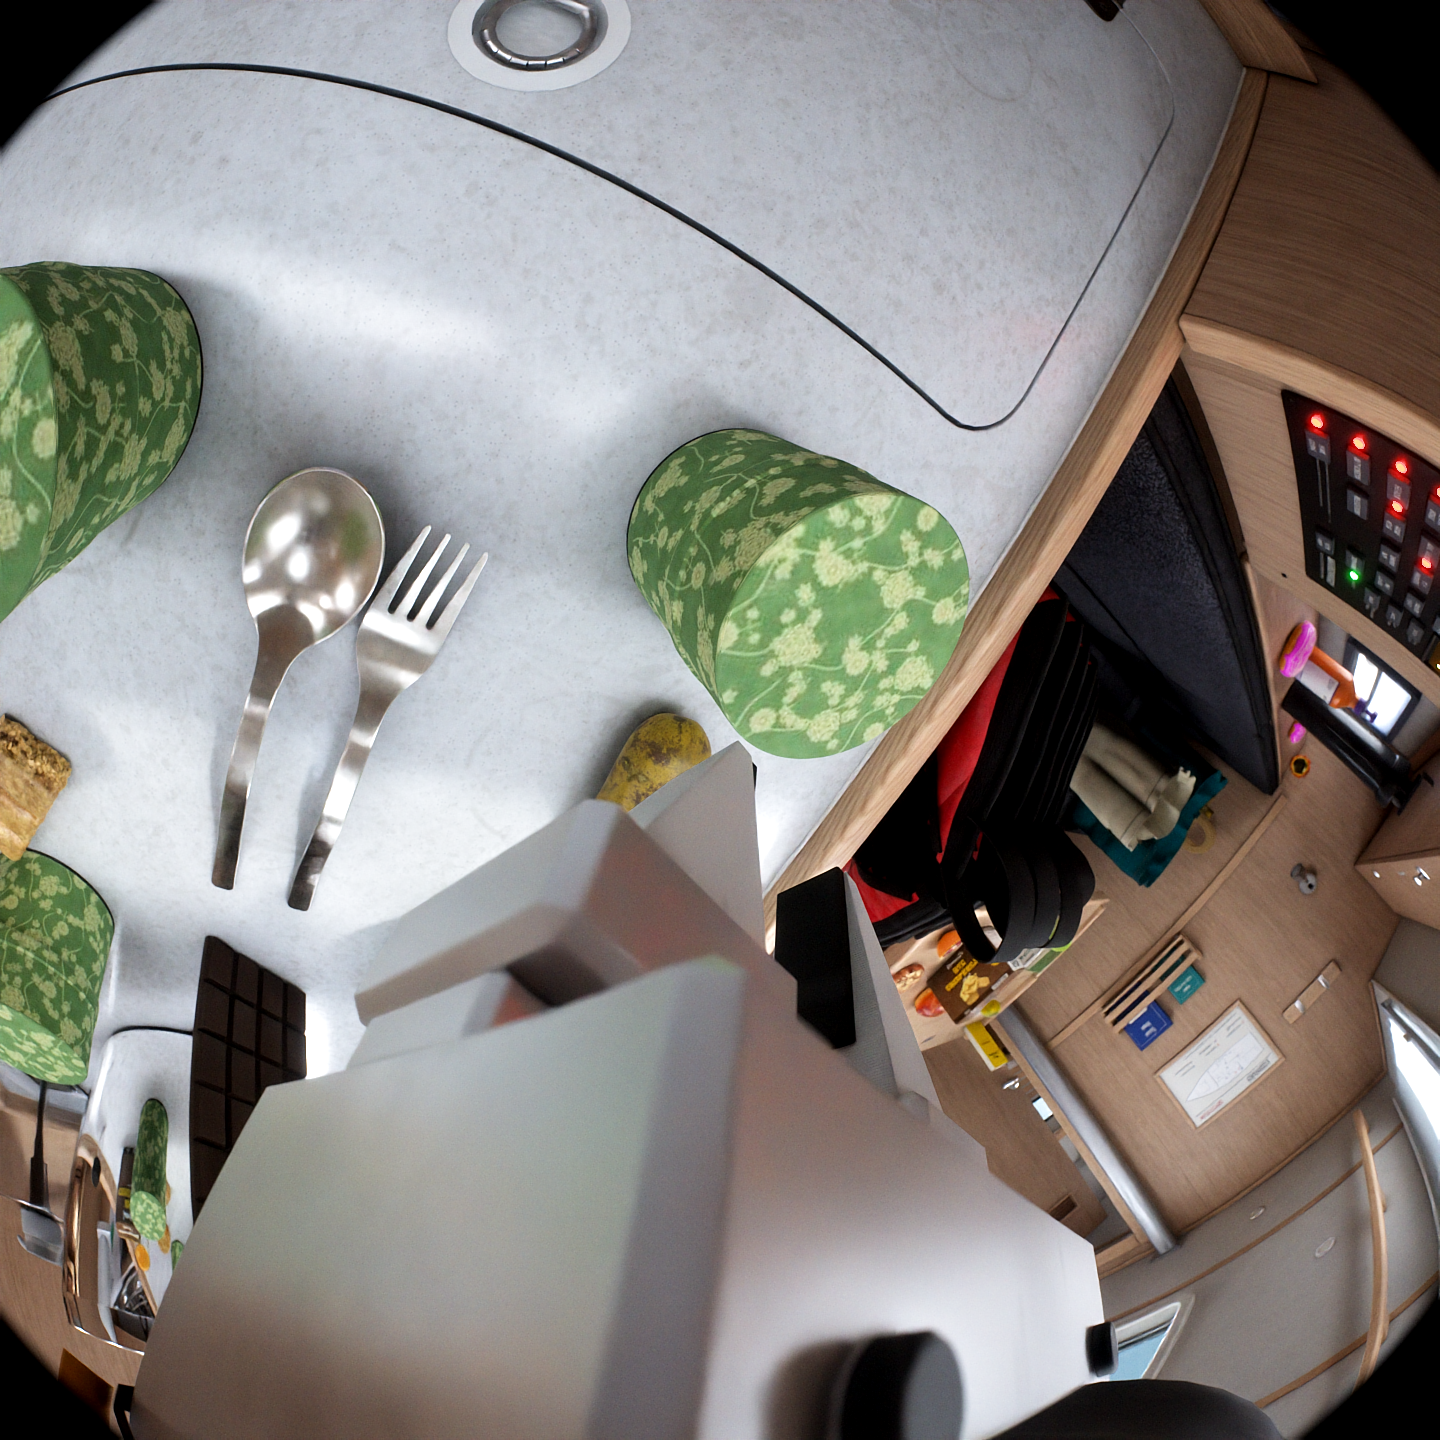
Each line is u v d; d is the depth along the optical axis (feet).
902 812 1.180
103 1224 0.365
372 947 0.862
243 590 0.491
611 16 0.270
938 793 1.039
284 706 0.583
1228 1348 1.401
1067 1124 5.936
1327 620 3.337
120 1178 0.460
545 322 0.469
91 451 0.212
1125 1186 4.759
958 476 0.752
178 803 0.578
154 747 0.525
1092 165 0.481
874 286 0.547
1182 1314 2.349
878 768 1.015
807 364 0.586
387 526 0.527
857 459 0.684
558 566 0.630
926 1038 5.305
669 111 0.363
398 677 0.614
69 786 0.482
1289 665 2.209
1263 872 4.877
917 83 0.381
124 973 0.669
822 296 0.540
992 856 1.113
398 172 0.322
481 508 0.558
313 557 0.500
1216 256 0.537
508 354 0.475
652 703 0.793
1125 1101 5.462
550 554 0.618
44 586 0.359
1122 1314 3.194
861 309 0.562
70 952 0.469
